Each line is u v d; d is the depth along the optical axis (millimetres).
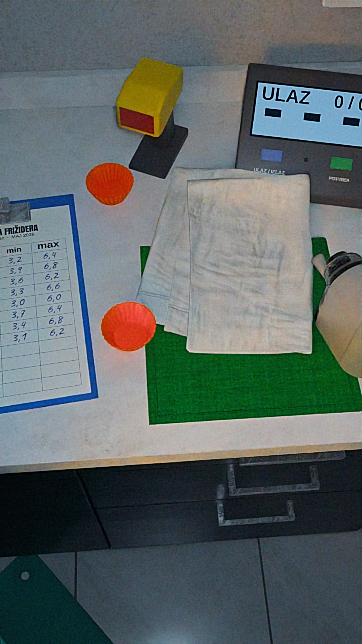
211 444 739
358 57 989
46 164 948
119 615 1464
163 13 898
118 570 1512
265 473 981
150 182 936
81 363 782
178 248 867
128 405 761
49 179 934
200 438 743
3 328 803
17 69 960
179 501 1096
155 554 1532
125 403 762
